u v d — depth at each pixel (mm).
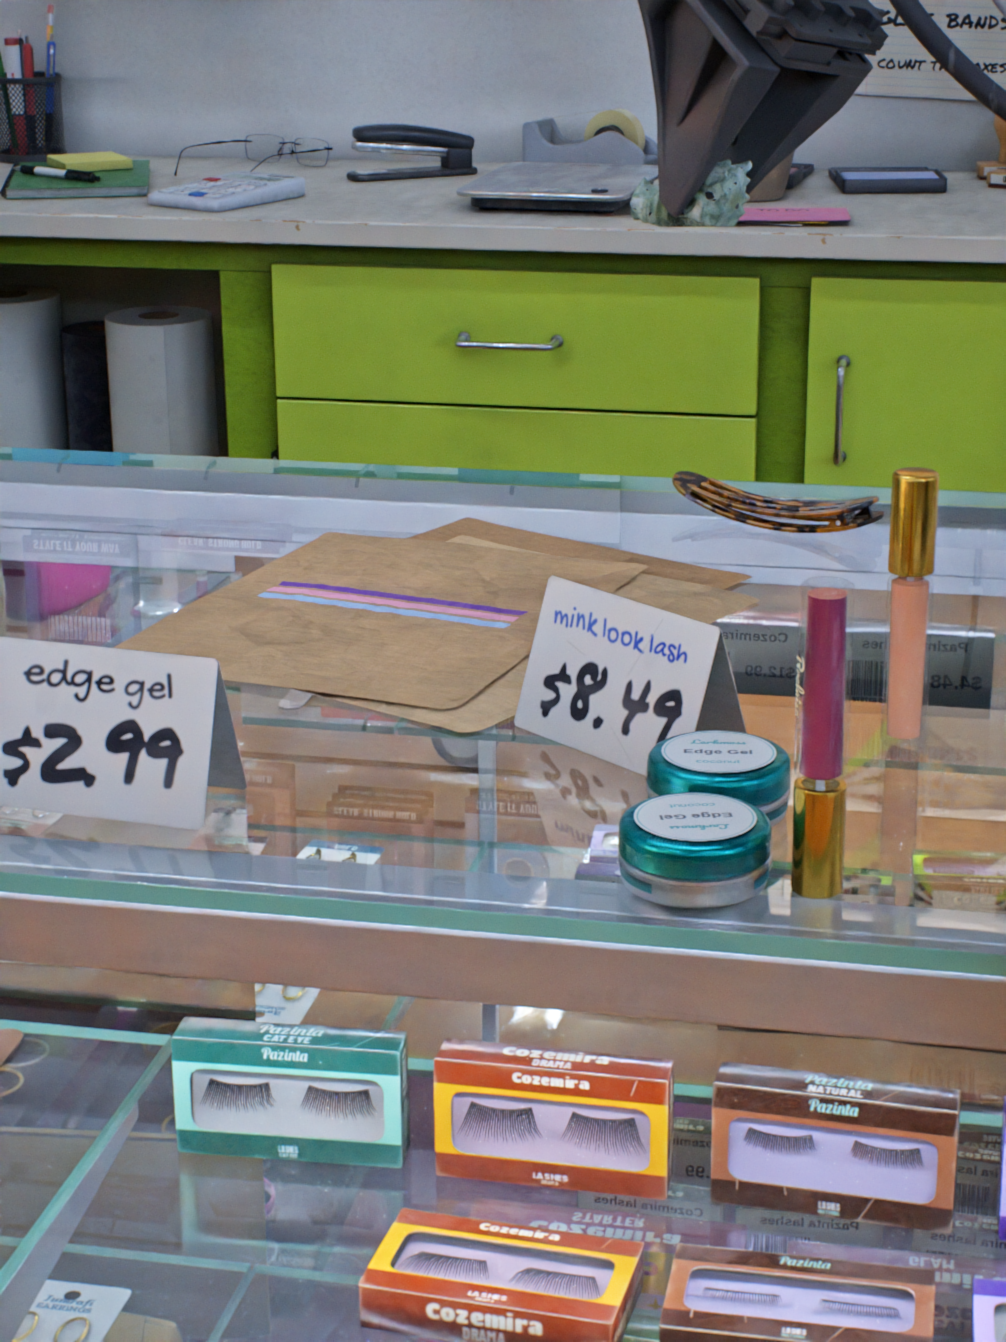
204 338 2748
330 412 2531
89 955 820
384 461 2537
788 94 1001
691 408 2450
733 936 768
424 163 2843
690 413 2465
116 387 2754
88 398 2840
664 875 779
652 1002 782
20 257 2569
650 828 787
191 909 807
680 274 2415
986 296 2353
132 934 814
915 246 2332
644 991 781
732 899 783
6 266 3006
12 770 870
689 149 993
